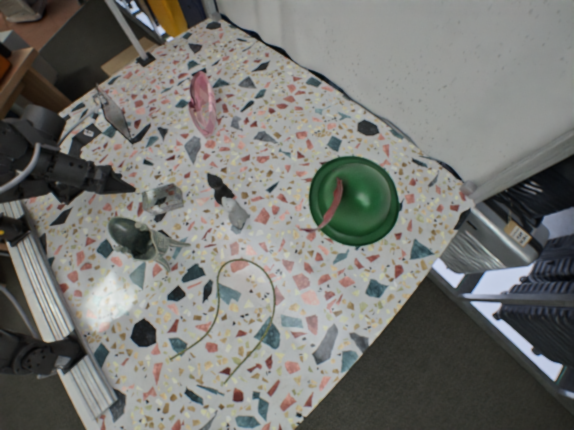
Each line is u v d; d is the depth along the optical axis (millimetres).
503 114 409
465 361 1148
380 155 611
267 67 749
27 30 2553
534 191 809
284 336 464
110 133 675
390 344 1203
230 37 821
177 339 465
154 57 783
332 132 642
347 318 472
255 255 527
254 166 610
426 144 587
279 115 670
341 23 538
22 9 2572
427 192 569
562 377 960
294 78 725
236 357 451
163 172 614
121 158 638
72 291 505
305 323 472
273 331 468
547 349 873
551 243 1067
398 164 600
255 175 600
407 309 1264
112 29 2389
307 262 518
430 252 515
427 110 529
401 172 591
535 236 714
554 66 304
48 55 2293
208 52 793
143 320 480
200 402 421
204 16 1163
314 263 516
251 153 625
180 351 457
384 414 1080
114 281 512
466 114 453
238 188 589
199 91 648
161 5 1536
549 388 974
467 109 443
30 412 1095
